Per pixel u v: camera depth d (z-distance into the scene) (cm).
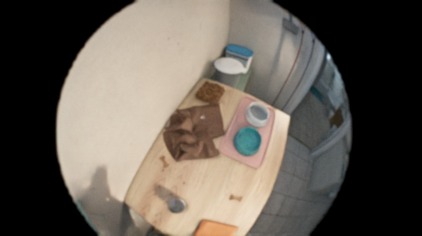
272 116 55.9
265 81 93.1
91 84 14.1
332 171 56.9
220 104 59.3
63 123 6.7
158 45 27.6
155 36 23.8
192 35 38.0
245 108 57.9
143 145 46.2
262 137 51.5
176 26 27.2
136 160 44.7
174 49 35.3
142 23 15.5
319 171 95.3
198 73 62.6
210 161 48.4
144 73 30.1
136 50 21.8
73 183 9.1
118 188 35.9
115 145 30.5
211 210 40.1
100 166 24.8
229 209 39.9
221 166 47.4
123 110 29.2
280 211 103.1
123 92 26.2
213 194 42.9
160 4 12.2
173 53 36.3
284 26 30.0
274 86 91.4
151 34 21.9
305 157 130.9
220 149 49.4
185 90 59.3
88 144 18.8
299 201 102.8
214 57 70.0
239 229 35.2
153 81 35.8
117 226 32.8
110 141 27.8
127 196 41.1
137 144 42.1
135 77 27.7
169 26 24.8
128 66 22.9
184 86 56.4
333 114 139.0
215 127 53.4
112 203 31.6
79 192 11.2
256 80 98.2
